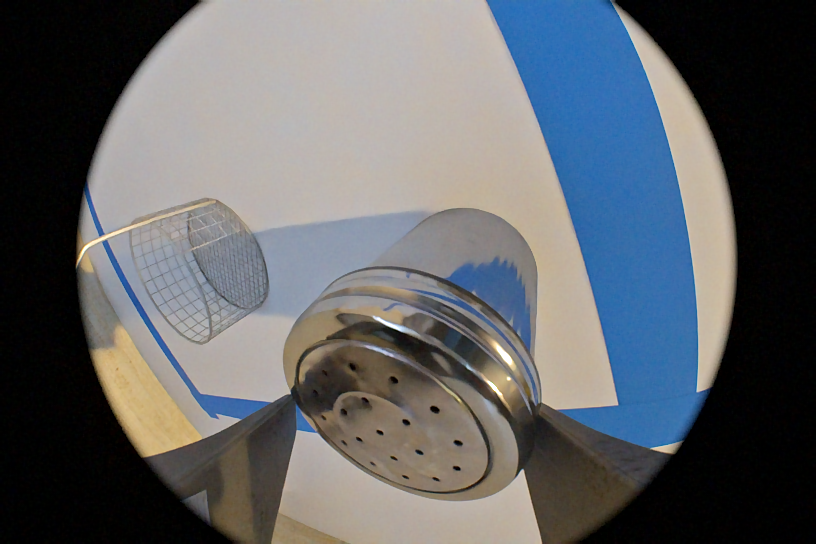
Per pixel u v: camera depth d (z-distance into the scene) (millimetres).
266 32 128
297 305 201
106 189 281
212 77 152
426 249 77
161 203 229
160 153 202
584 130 95
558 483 54
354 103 126
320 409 70
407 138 123
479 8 92
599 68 86
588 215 106
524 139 105
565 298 122
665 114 82
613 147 94
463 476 58
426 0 98
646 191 94
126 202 263
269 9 122
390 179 134
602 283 113
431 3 97
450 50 102
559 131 99
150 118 192
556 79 92
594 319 121
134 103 196
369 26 109
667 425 123
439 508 244
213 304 256
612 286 112
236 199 184
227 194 186
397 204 137
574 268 116
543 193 110
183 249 241
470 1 92
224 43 140
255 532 50
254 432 57
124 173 243
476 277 69
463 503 224
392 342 51
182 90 166
